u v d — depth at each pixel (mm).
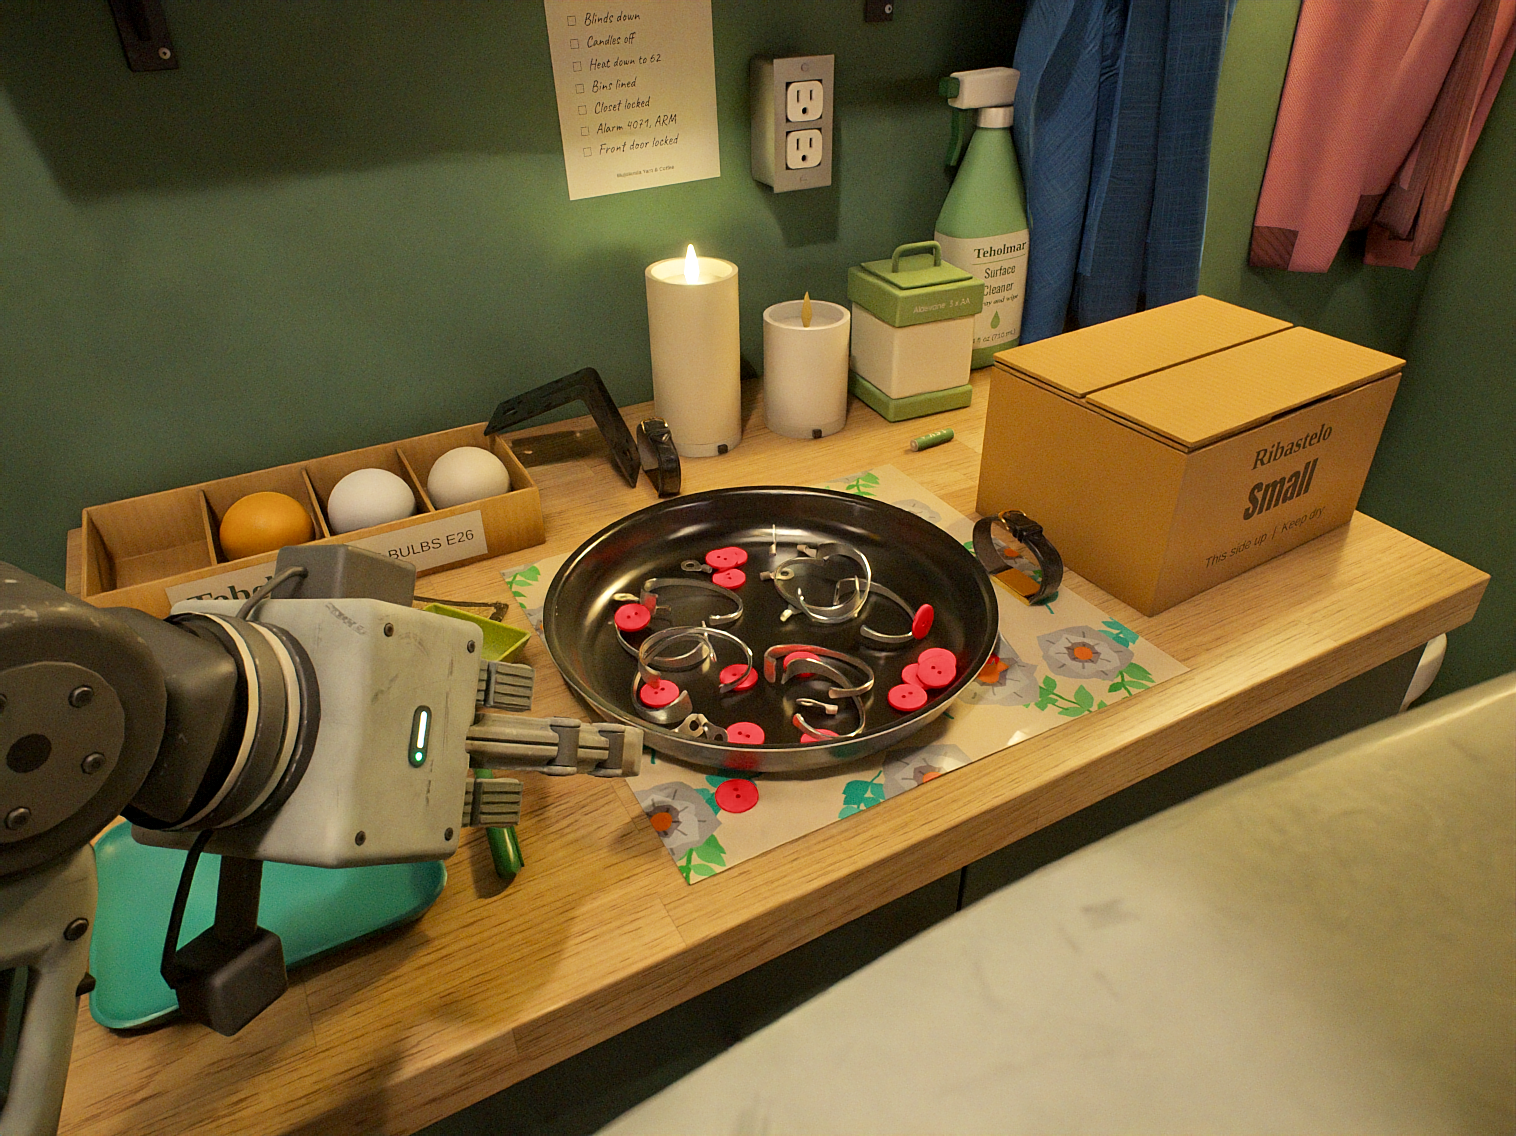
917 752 576
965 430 925
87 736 241
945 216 974
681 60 850
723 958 490
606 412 834
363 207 786
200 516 759
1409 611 689
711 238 940
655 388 874
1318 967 69
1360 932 71
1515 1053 64
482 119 798
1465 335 1515
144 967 460
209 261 753
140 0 642
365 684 308
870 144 974
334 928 477
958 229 963
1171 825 80
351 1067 425
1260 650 654
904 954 71
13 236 691
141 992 450
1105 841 81
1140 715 603
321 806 301
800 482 845
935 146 1010
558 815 540
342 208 780
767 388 912
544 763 398
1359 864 76
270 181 748
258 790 297
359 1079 420
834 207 987
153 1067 425
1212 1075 63
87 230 709
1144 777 613
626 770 455
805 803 545
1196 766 685
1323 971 69
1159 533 654
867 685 610
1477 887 74
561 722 402
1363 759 85
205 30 688
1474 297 1490
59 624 230
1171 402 661
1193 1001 67
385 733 314
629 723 543
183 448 805
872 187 997
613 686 624
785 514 761
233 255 759
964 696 617
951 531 777
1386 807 81
